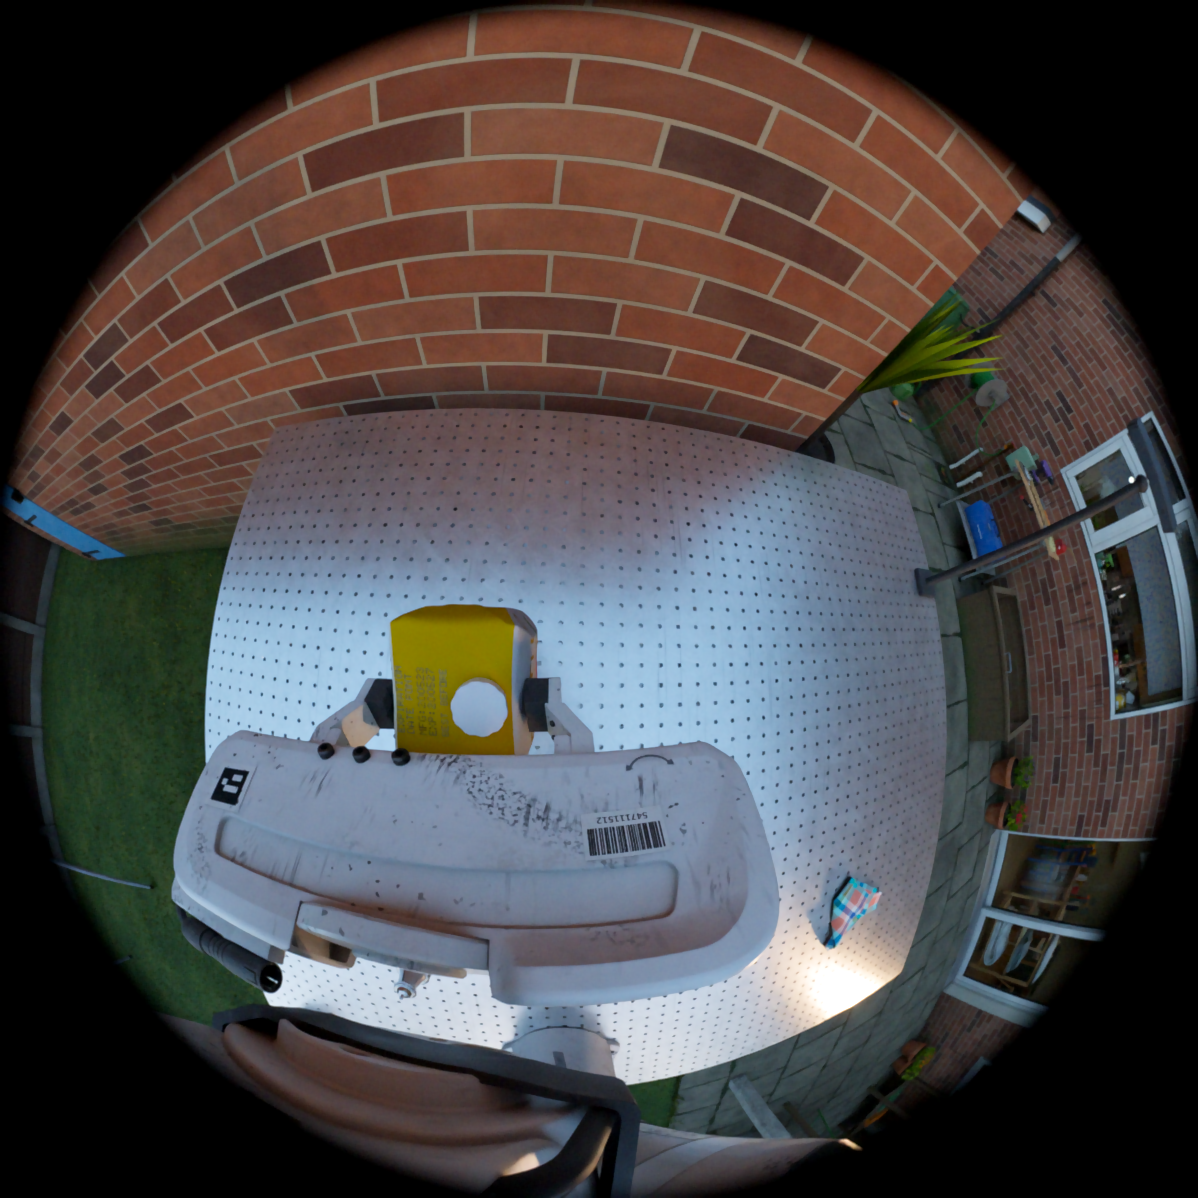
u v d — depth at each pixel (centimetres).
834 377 52.7
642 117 14.3
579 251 34.4
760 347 49.6
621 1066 25.9
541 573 45.2
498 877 7.1
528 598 44.2
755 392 60.8
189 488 65.3
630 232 31.4
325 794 8.0
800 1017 30.7
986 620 145.6
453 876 6.9
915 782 46.0
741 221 27.5
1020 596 151.1
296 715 35.4
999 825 119.0
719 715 44.1
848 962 35.0
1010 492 144.7
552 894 6.8
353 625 39.7
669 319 46.2
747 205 24.8
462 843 7.6
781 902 38.0
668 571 47.9
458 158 18.0
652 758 10.3
